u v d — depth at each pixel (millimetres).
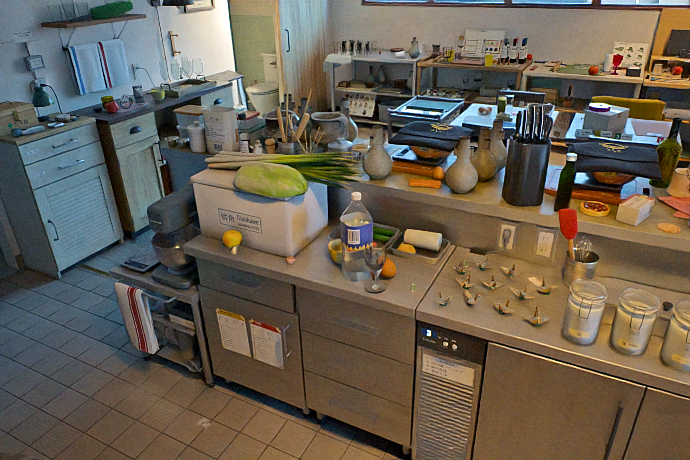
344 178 1807
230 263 1933
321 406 2100
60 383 2481
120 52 3711
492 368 1576
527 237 1825
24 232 3264
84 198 3339
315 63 6123
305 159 1825
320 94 6366
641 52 4916
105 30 3643
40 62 3242
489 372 1588
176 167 2507
